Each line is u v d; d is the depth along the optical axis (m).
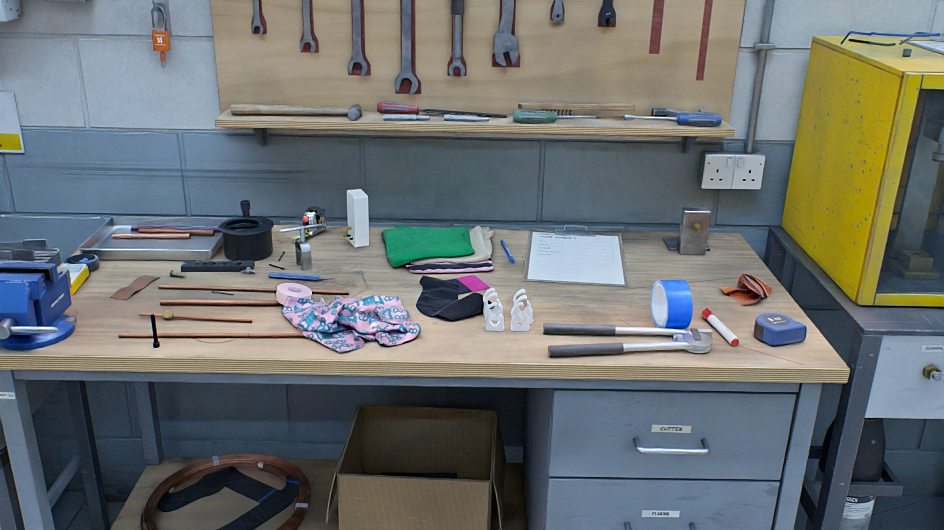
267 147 2.169
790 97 2.122
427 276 1.862
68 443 2.503
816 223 1.983
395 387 2.434
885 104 1.665
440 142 2.164
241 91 2.095
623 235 2.181
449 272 1.929
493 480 2.006
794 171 2.122
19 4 2.024
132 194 2.215
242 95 2.099
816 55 2.000
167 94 2.117
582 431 1.661
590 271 1.950
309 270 1.935
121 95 2.117
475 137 2.163
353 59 2.054
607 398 1.633
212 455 2.519
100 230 2.071
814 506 1.941
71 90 2.113
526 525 2.196
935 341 1.687
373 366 1.565
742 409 1.642
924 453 2.521
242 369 1.567
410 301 1.795
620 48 2.057
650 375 1.573
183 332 1.647
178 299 1.753
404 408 2.283
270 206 2.228
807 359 1.598
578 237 2.148
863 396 1.729
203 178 2.199
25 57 2.083
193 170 2.191
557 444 1.672
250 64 2.070
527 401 2.263
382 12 2.025
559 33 2.044
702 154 2.165
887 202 1.681
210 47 2.074
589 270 1.955
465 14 2.027
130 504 2.241
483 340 1.642
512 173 2.195
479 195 2.217
